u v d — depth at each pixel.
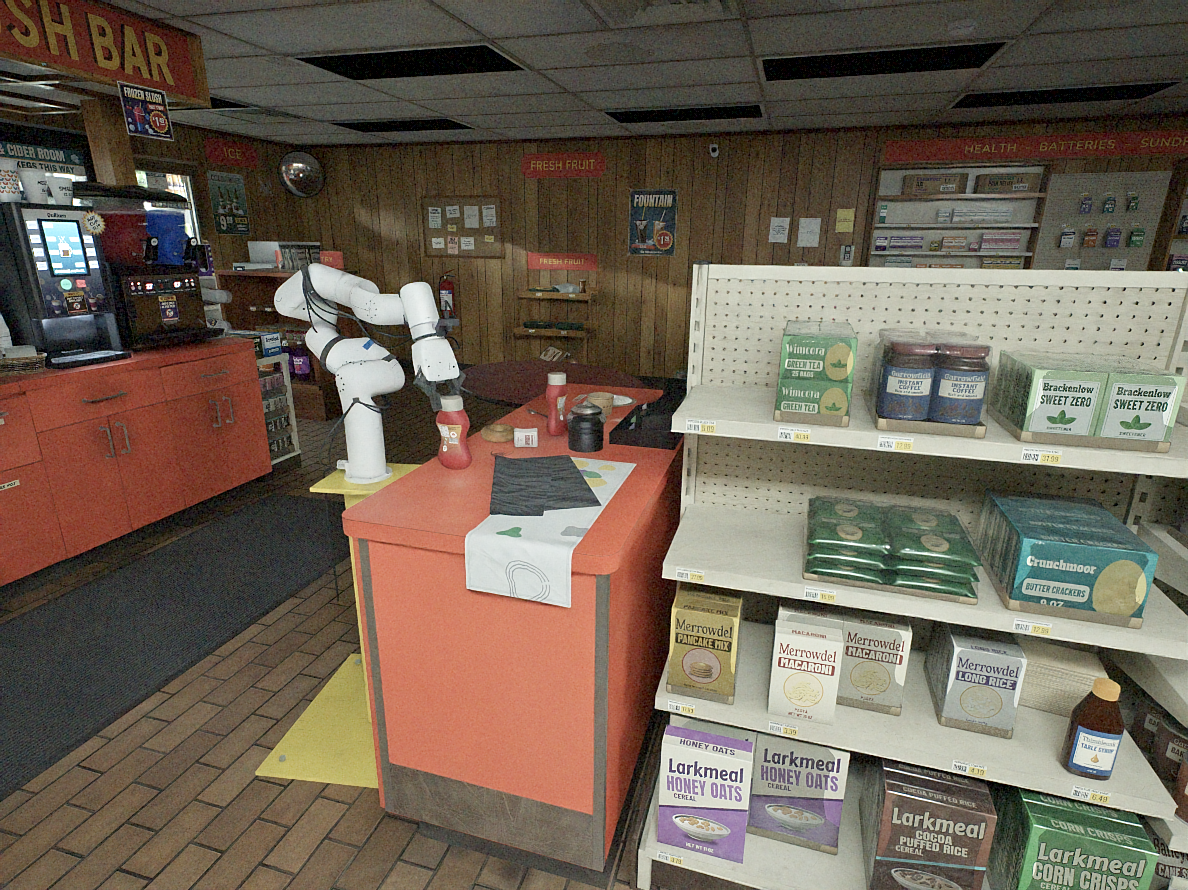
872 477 1.484
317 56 3.500
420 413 5.529
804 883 1.361
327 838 1.622
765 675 1.451
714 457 1.577
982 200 5.410
